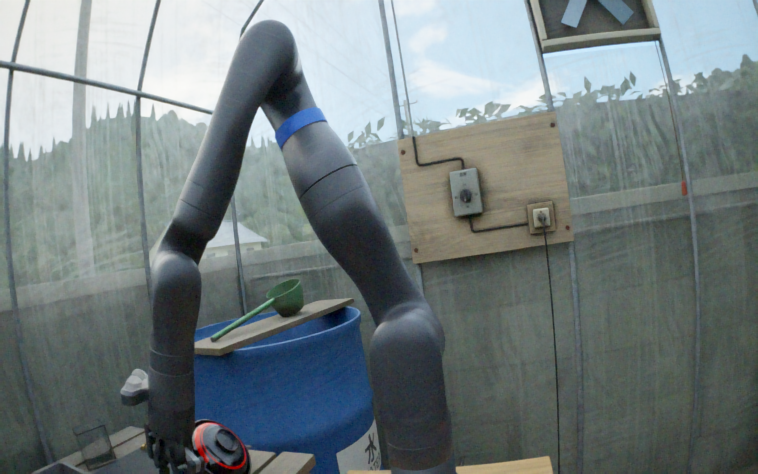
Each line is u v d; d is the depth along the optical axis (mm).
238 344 982
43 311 909
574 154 1619
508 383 1499
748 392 1177
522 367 1480
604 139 1523
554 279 1432
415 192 1455
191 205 542
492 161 1369
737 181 1169
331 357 1073
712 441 1232
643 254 1323
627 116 1497
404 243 1594
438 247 1440
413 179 1454
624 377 1359
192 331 556
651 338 1322
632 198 1316
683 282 1275
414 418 526
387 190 1917
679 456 1282
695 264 1178
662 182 1487
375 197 1940
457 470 766
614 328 1368
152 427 542
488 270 1504
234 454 672
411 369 522
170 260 521
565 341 1427
